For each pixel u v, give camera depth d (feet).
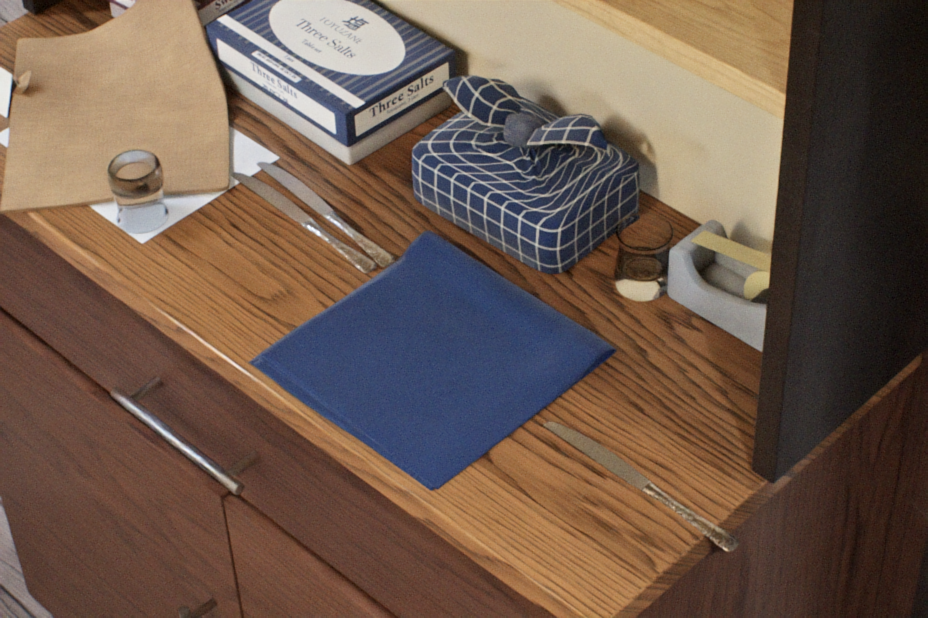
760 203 5.738
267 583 6.401
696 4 4.744
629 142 6.027
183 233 6.019
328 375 5.531
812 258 4.734
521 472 5.266
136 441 6.586
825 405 5.207
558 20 5.971
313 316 5.732
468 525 5.136
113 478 6.921
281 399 5.498
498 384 5.489
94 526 7.323
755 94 4.540
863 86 4.513
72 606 8.023
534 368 5.520
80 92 6.533
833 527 5.781
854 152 4.636
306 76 6.221
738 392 5.456
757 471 5.221
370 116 6.161
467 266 5.792
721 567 5.309
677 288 5.686
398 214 6.053
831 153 4.550
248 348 5.643
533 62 6.163
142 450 6.589
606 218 5.856
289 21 6.446
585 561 5.036
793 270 4.707
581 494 5.202
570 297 5.758
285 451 5.788
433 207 6.025
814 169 4.524
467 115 5.839
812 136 4.442
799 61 4.334
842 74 4.410
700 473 5.242
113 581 7.490
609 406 5.433
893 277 5.145
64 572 7.868
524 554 5.059
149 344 6.101
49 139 6.345
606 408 5.428
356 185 6.160
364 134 6.183
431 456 5.292
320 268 5.883
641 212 6.025
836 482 5.631
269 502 6.058
